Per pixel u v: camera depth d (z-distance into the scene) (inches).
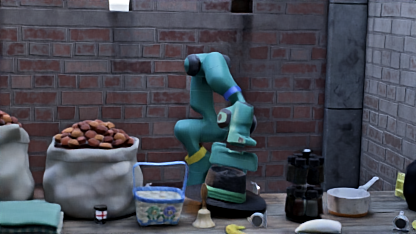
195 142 147.95
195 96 147.35
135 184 119.61
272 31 180.34
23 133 118.76
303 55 182.41
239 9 183.43
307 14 181.25
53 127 174.27
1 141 116.00
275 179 185.33
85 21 172.47
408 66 160.30
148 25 175.05
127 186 118.94
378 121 175.46
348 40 181.03
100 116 175.92
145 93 176.91
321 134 185.92
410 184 127.18
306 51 182.41
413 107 158.14
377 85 175.89
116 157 118.05
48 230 104.38
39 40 171.27
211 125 147.63
